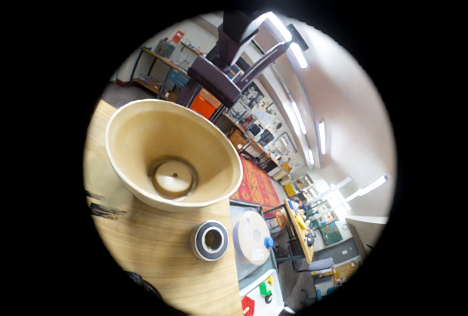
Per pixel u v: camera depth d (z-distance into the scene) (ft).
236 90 1.361
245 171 8.070
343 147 3.904
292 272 3.644
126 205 0.206
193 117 0.445
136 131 0.225
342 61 0.894
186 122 0.445
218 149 0.565
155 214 0.286
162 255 0.204
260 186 8.529
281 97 5.743
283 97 5.745
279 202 9.867
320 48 1.093
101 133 0.177
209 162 0.582
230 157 0.517
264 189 8.808
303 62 2.065
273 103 7.359
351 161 3.700
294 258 2.363
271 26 1.320
